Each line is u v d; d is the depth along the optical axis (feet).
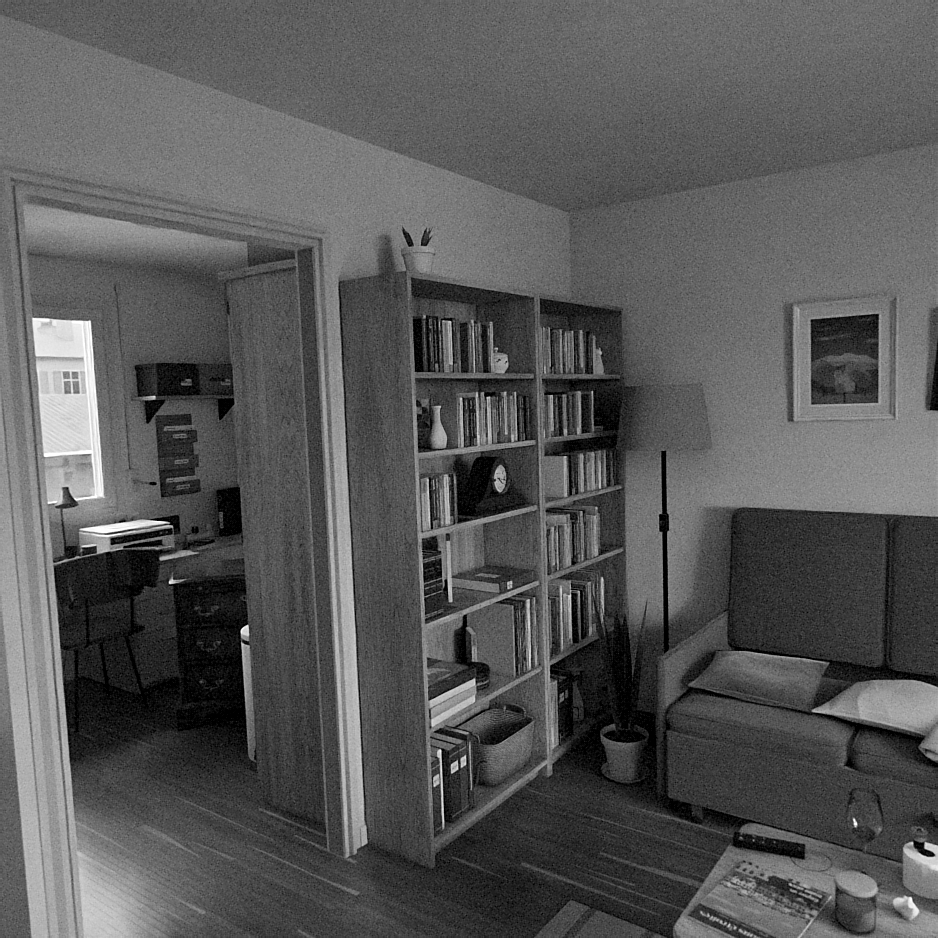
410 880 8.679
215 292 18.207
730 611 11.554
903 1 6.287
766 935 5.525
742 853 6.550
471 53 6.947
